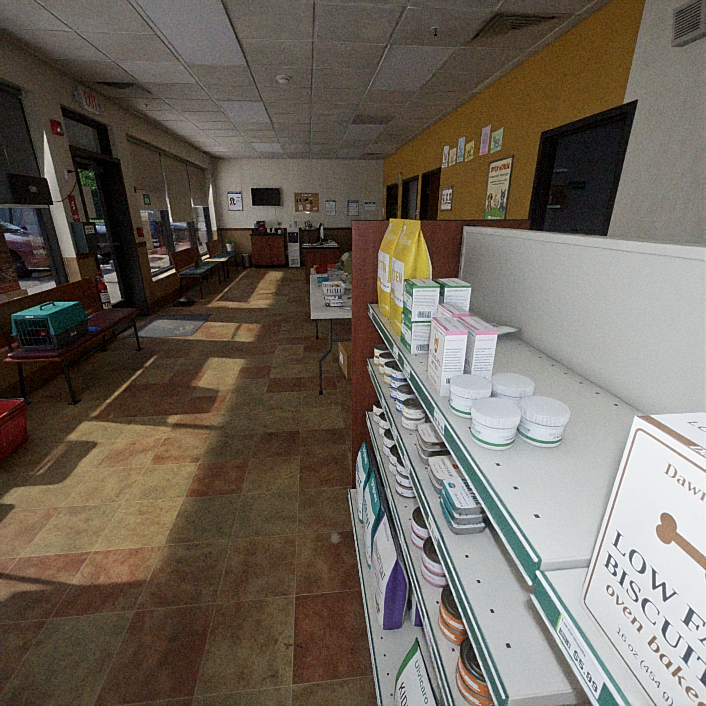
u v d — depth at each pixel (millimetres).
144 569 1608
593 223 4992
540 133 3294
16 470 2226
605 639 336
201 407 2943
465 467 591
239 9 2581
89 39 3027
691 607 257
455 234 1493
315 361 3849
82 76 3849
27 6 2542
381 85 4123
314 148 8200
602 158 4716
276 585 1538
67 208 3779
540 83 3269
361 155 9242
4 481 2135
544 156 3293
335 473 2197
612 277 764
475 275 1397
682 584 263
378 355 1523
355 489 1853
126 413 2857
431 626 822
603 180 4811
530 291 1051
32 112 3428
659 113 2183
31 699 1179
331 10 2596
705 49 1921
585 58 2738
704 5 1837
